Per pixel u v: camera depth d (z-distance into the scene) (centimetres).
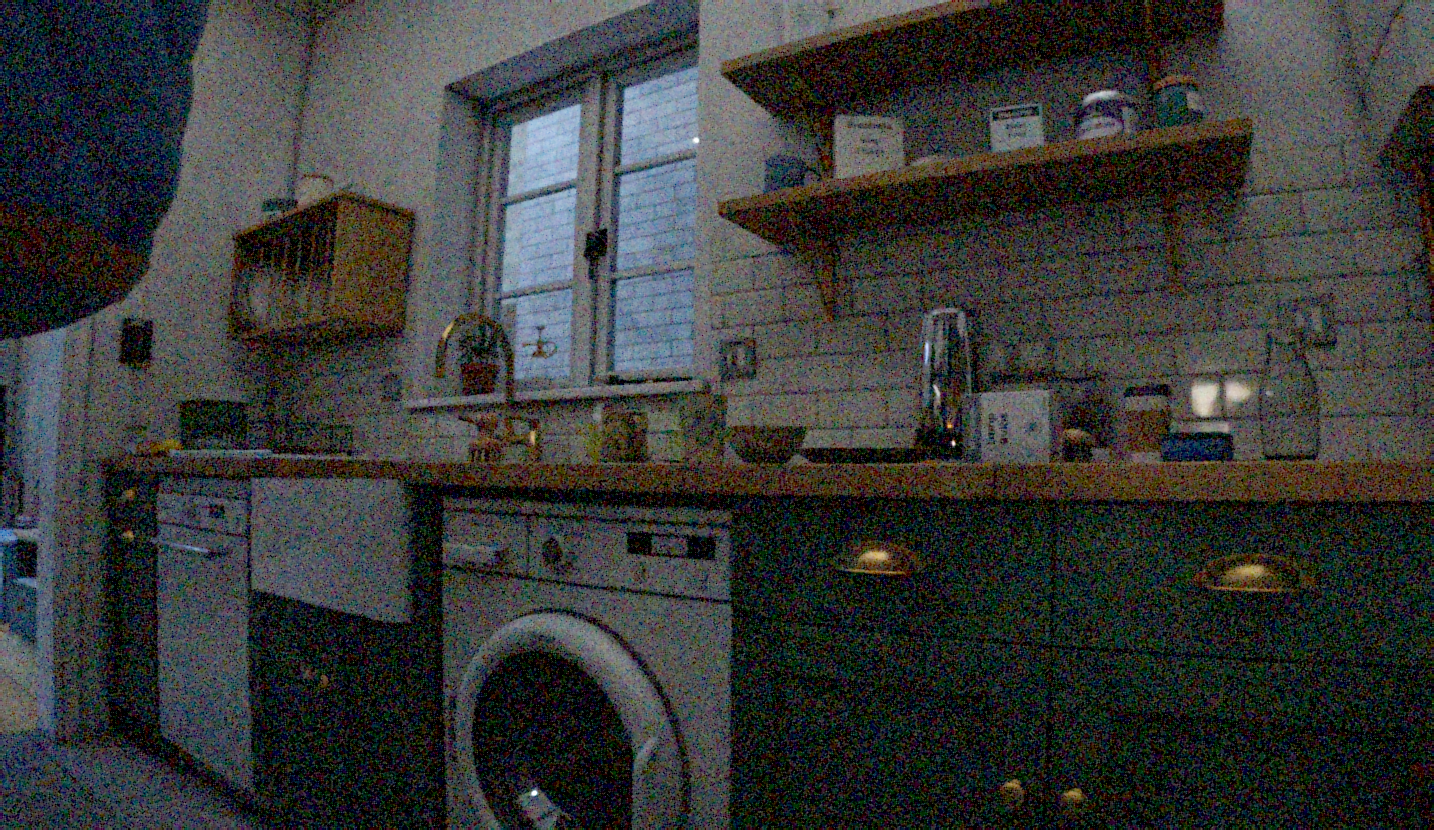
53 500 209.2
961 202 138.0
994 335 142.2
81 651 212.3
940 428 125.6
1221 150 108.0
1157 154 111.5
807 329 163.4
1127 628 75.7
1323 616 66.3
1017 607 81.7
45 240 33.6
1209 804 70.7
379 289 225.9
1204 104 125.8
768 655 96.7
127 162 37.6
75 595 210.6
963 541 85.3
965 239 147.1
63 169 33.7
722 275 175.1
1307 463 66.5
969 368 125.5
